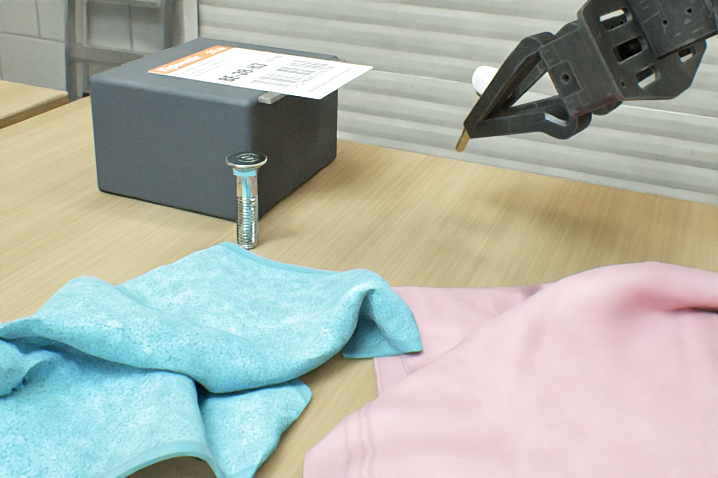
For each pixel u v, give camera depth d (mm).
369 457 280
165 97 472
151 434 279
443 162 580
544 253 455
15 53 3397
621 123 2421
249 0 2807
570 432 303
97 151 505
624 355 348
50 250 443
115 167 503
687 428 300
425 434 288
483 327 345
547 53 365
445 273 431
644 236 478
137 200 506
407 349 352
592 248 462
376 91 2711
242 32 2861
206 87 474
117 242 454
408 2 2586
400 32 2625
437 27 2570
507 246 462
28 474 271
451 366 322
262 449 290
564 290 356
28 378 302
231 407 315
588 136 2471
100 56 3044
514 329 342
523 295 396
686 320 358
